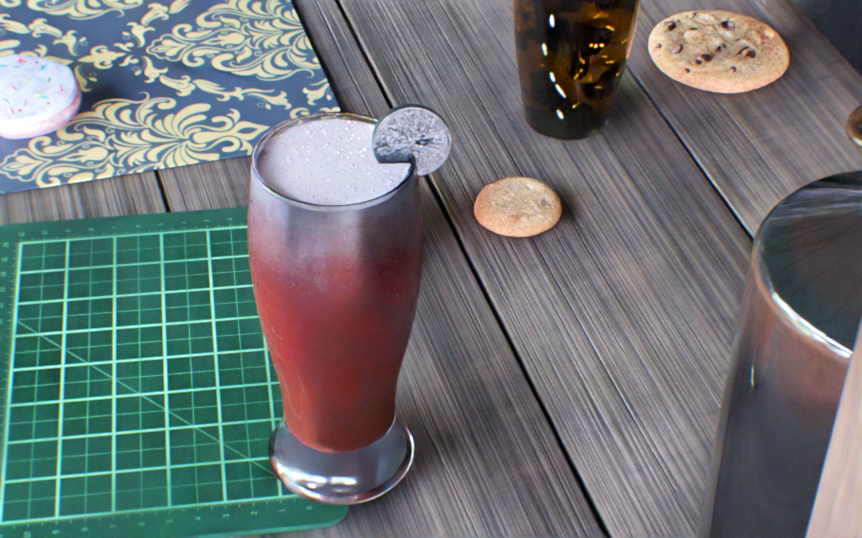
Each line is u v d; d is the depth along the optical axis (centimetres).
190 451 77.6
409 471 77.3
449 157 96.9
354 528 74.5
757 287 59.5
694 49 104.4
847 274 57.4
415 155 66.7
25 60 101.2
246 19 108.0
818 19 286.9
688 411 80.9
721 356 84.0
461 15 109.4
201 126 98.4
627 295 87.6
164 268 88.0
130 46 105.1
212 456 77.4
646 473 77.6
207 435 78.4
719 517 66.5
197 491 75.7
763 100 102.2
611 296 87.5
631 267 89.4
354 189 65.3
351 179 65.8
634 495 76.5
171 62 103.8
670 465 78.0
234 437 78.4
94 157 95.8
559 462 78.0
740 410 62.7
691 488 76.9
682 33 106.1
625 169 96.3
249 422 79.2
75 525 73.9
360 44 106.8
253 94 101.2
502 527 74.8
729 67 103.0
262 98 100.9
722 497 65.8
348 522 74.8
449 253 89.9
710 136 99.1
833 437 41.3
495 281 88.2
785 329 58.0
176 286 86.8
